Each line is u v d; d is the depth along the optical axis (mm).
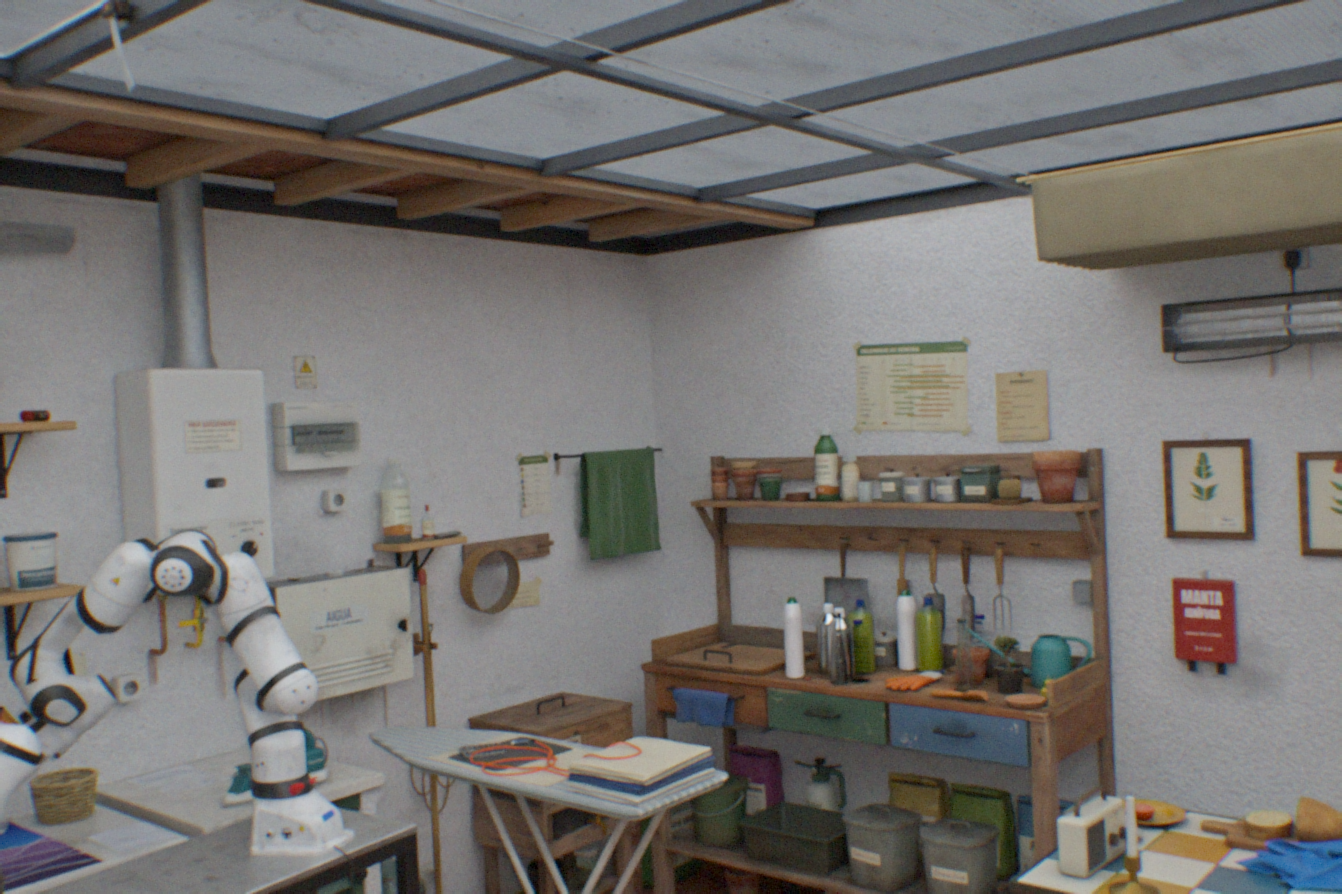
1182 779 3632
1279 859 2574
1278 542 3431
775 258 4483
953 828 3724
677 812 4591
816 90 2734
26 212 3072
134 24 1962
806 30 2301
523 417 4355
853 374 4294
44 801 2878
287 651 2572
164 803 2986
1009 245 3901
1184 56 2598
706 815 4235
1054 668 3645
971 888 3597
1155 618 3660
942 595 4025
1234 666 3523
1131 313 3663
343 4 1858
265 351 3575
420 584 3877
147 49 2232
